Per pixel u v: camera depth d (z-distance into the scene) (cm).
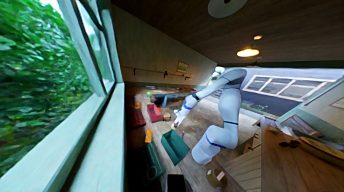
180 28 127.4
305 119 137.9
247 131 184.8
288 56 163.1
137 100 104.4
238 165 66.3
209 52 215.6
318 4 64.0
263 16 82.5
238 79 35.1
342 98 111.7
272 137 67.5
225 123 33.1
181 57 207.2
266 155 48.1
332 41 101.7
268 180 35.0
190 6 84.8
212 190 30.4
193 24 112.7
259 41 127.5
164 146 43.3
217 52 205.8
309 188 34.5
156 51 162.1
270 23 89.7
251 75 344.6
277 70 284.4
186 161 39.3
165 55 178.4
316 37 99.3
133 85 175.6
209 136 30.7
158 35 147.7
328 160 50.3
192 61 239.3
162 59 179.7
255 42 132.2
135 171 32.3
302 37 103.3
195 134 147.1
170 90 197.1
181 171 34.9
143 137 49.1
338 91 129.0
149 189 28.1
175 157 33.9
